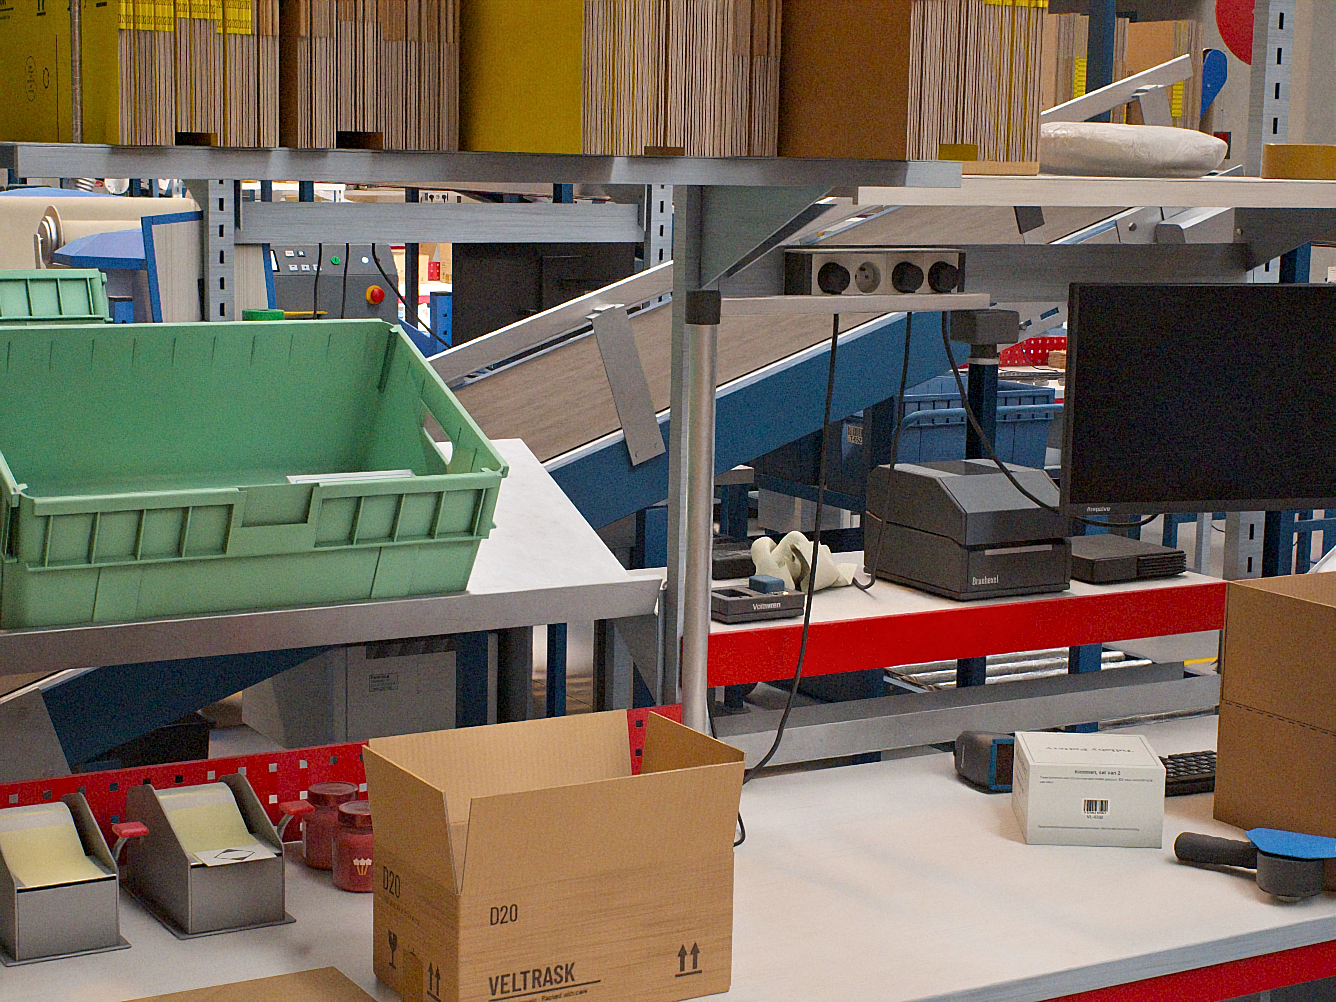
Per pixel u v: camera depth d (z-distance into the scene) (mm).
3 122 2399
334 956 2423
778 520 8356
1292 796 2870
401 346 3082
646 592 3050
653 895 2282
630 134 2101
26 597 2627
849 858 2794
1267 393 3275
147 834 2572
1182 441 3249
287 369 3073
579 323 3576
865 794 3073
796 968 2416
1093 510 3227
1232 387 3258
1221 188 3012
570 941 2242
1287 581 2996
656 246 4996
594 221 4942
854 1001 2326
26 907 2377
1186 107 8566
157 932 2485
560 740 2451
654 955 2292
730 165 2408
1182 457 3253
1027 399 6944
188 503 2639
